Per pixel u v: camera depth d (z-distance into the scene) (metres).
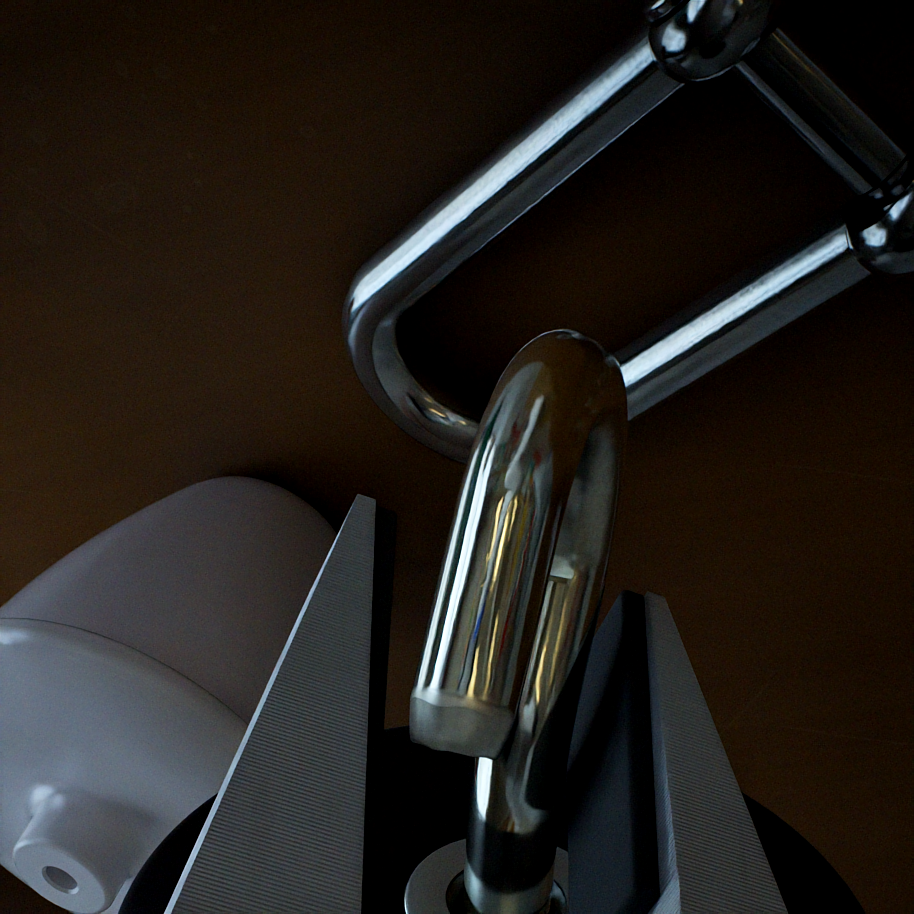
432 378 0.286
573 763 0.187
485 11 0.248
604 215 0.262
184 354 0.308
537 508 0.157
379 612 0.175
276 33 0.262
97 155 0.288
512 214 0.253
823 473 0.277
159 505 0.310
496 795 0.183
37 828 0.291
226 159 0.279
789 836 0.211
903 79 0.233
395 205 0.274
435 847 0.208
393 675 0.340
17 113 0.288
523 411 0.158
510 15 0.247
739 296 0.249
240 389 0.308
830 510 0.281
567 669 0.181
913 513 0.275
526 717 0.181
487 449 0.158
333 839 0.154
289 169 0.276
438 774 0.216
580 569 0.181
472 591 0.156
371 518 0.182
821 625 0.296
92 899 0.294
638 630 0.185
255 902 0.147
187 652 0.284
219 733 0.278
